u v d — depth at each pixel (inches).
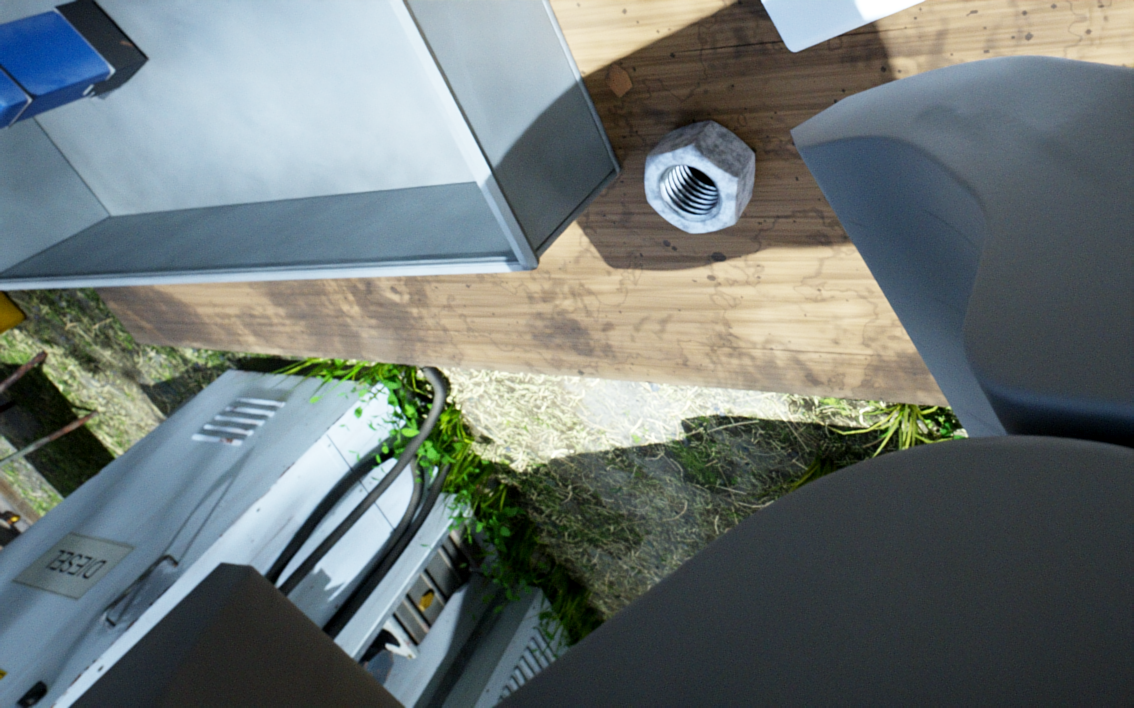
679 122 8.24
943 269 2.75
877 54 7.15
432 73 6.27
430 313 11.43
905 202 2.67
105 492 68.35
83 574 59.75
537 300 10.51
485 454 80.83
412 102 9.13
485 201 8.75
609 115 8.48
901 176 2.53
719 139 7.84
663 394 66.51
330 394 74.96
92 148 11.68
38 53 9.18
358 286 11.64
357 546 71.61
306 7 8.86
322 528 68.44
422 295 11.26
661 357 10.33
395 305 11.60
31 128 11.67
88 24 9.72
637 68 8.05
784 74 7.55
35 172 11.65
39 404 111.94
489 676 80.03
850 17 6.14
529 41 7.53
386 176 9.96
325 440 69.36
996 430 3.40
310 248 8.81
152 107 10.71
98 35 9.77
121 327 91.34
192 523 62.45
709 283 9.34
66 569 60.63
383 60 8.92
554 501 81.47
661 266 9.45
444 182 9.68
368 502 67.05
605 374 10.90
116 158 11.63
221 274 8.81
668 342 10.13
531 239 7.17
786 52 7.42
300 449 68.22
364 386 67.90
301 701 2.08
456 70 6.55
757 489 69.41
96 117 11.24
